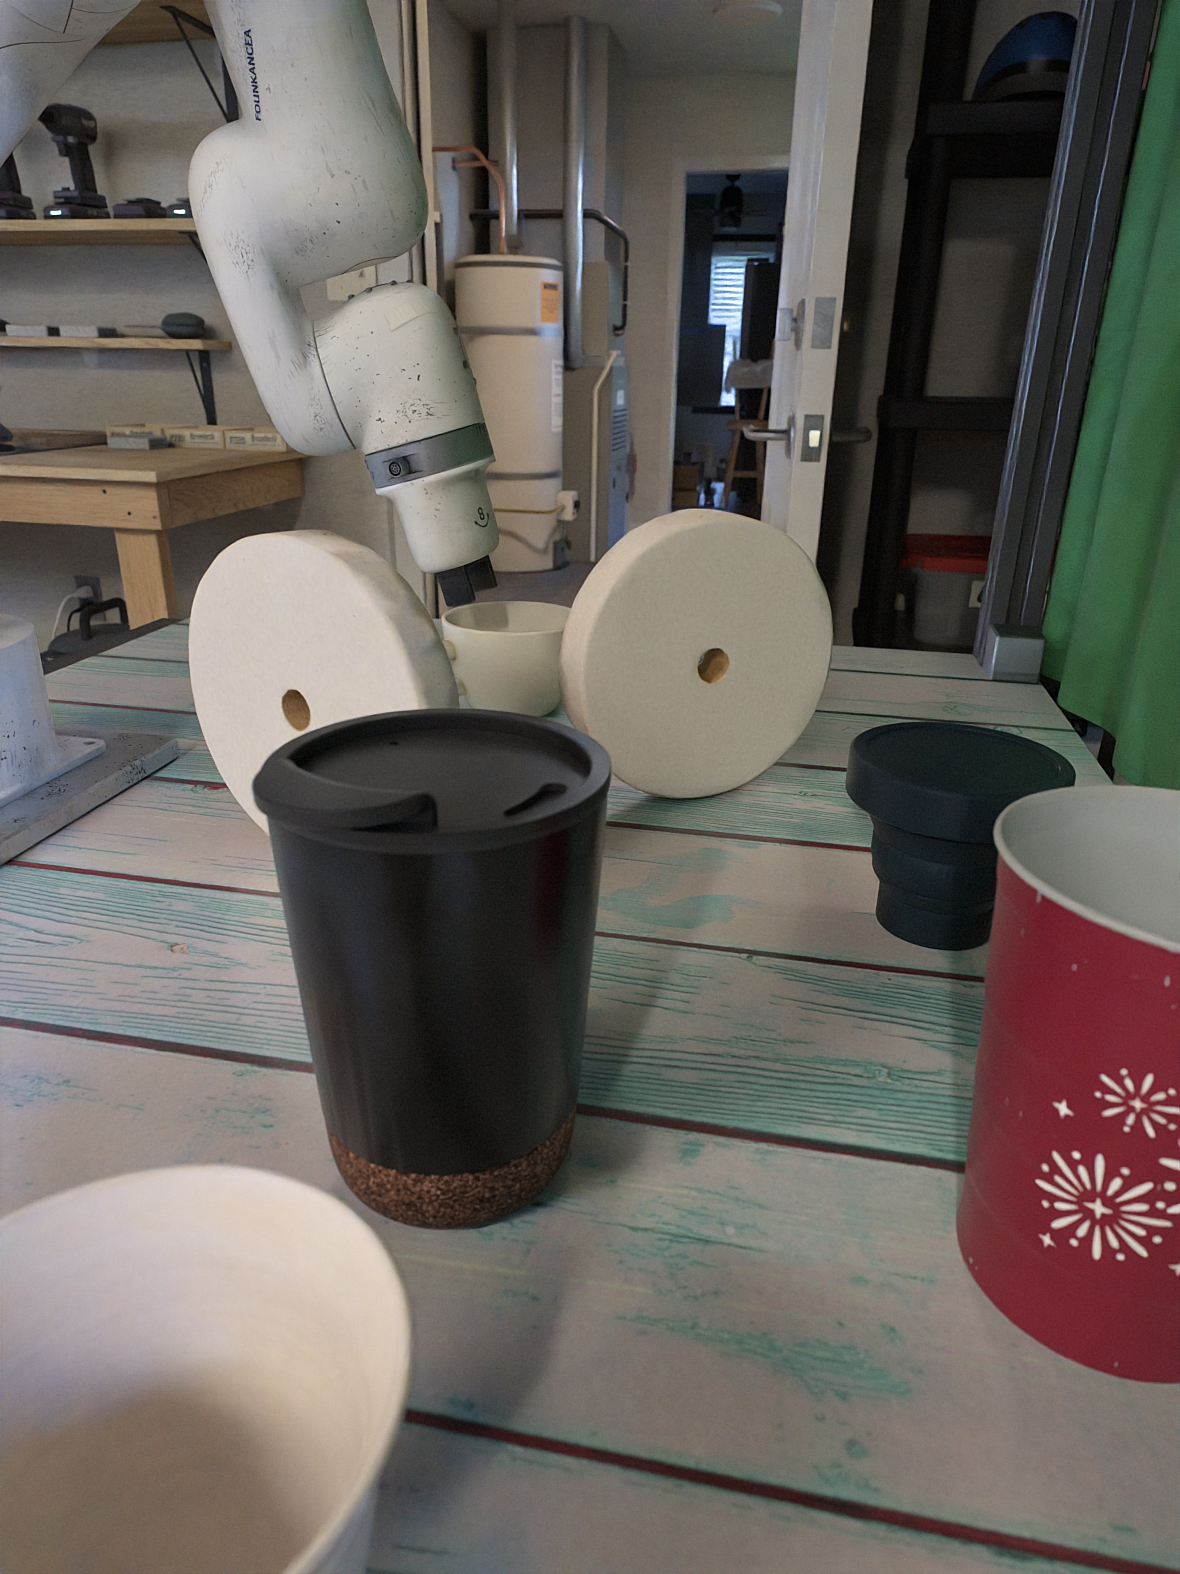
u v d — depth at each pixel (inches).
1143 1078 8.22
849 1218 11.28
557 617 28.16
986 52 72.00
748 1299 10.27
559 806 9.30
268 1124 12.50
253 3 19.31
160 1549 6.90
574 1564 7.98
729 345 387.67
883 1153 12.22
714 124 222.72
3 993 14.95
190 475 74.66
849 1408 9.22
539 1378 9.43
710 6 177.83
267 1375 7.38
